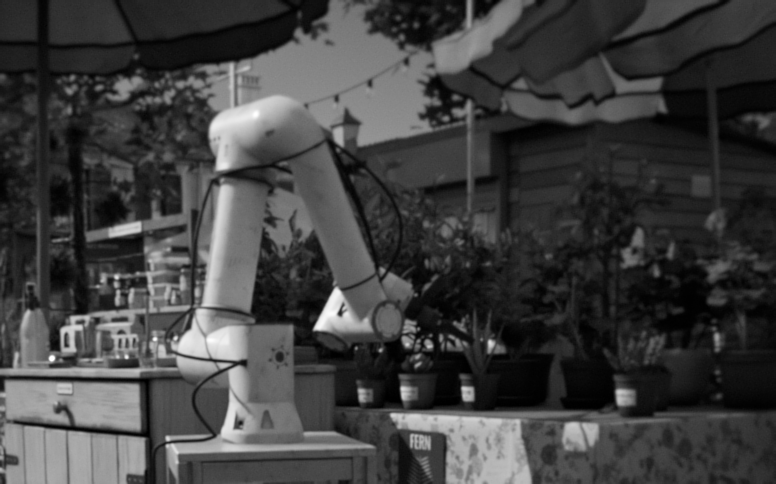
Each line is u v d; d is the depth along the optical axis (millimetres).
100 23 4886
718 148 10392
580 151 9750
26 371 3079
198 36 4843
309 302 3143
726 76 4981
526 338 3133
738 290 2595
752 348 3127
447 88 4553
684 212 10241
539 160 10110
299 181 2302
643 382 2433
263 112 2282
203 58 4833
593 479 2303
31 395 3095
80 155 5103
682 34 3233
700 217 10347
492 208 10431
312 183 2289
